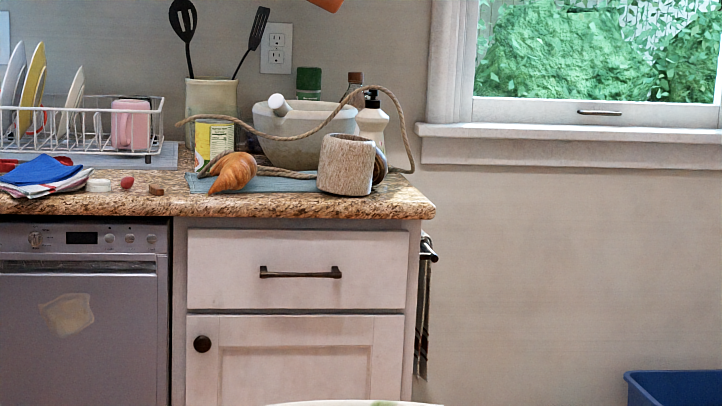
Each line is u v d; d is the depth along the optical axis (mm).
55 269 1804
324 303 1861
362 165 1834
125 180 1806
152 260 1795
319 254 1840
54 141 2287
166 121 2375
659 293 2649
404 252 1863
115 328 1811
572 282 2607
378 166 1917
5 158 2044
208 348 1816
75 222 1774
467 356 2606
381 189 1936
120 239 1780
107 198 1756
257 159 2211
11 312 1778
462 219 2530
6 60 2292
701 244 2638
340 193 1835
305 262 1840
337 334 1876
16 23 2283
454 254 2545
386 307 1880
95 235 1771
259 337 1856
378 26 2403
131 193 1791
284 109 2032
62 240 1766
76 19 2300
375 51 2413
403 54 2425
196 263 1811
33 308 1783
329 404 610
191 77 2257
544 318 2616
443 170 2497
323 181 1847
